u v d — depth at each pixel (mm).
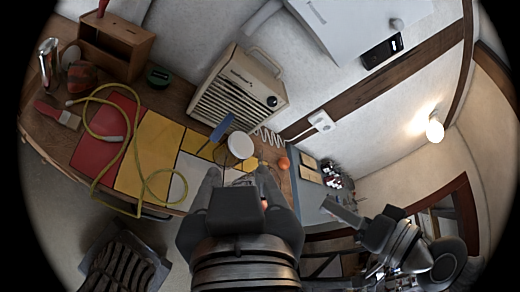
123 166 184
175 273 561
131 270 250
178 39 294
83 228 228
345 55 274
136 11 149
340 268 825
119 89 217
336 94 505
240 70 266
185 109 365
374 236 117
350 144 818
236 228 64
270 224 85
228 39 326
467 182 409
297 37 333
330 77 444
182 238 65
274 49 363
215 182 161
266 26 305
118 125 199
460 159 555
